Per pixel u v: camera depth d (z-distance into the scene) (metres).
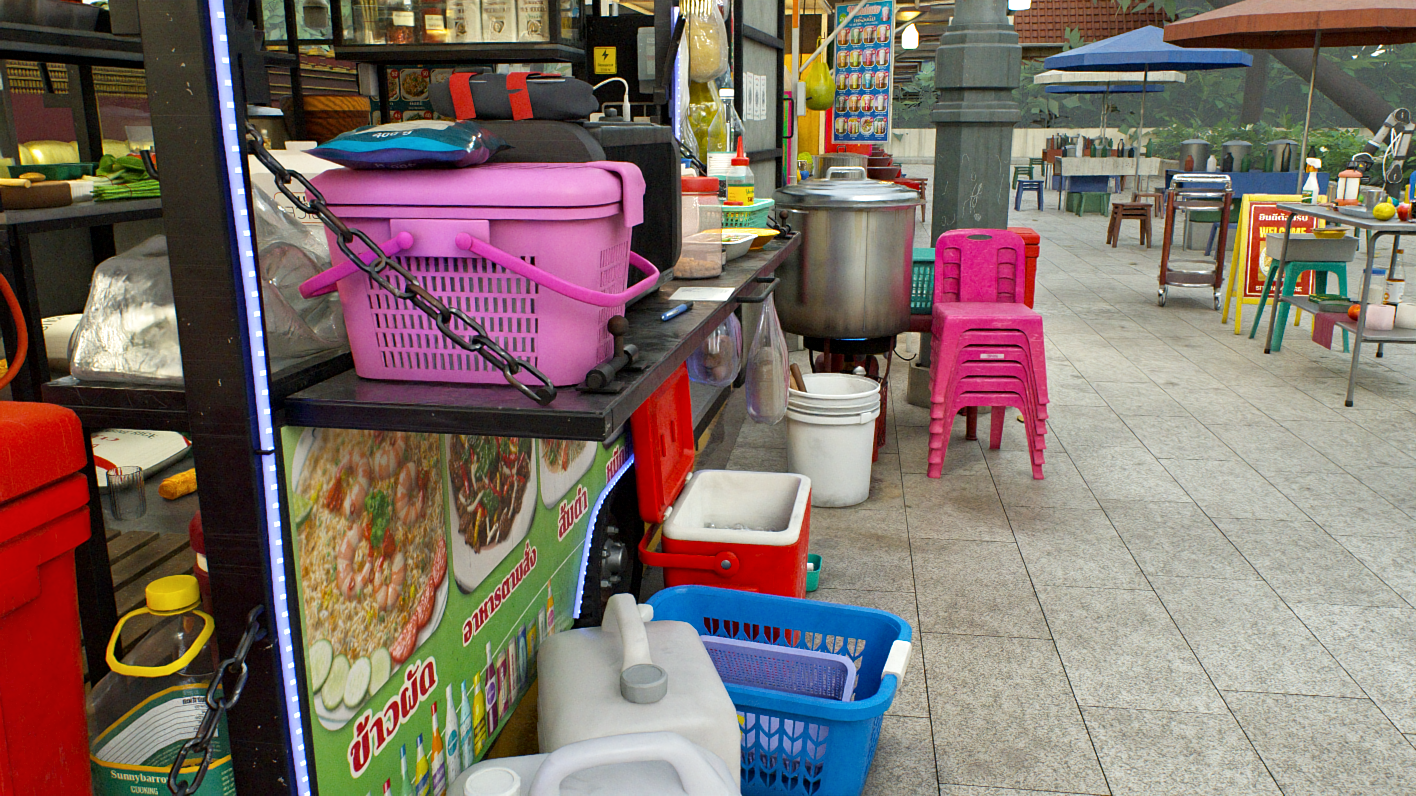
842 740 1.791
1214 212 10.048
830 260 3.458
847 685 1.939
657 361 1.144
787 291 3.584
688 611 2.189
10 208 2.043
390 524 1.219
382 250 0.963
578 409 0.950
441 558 1.359
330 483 1.087
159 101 0.891
